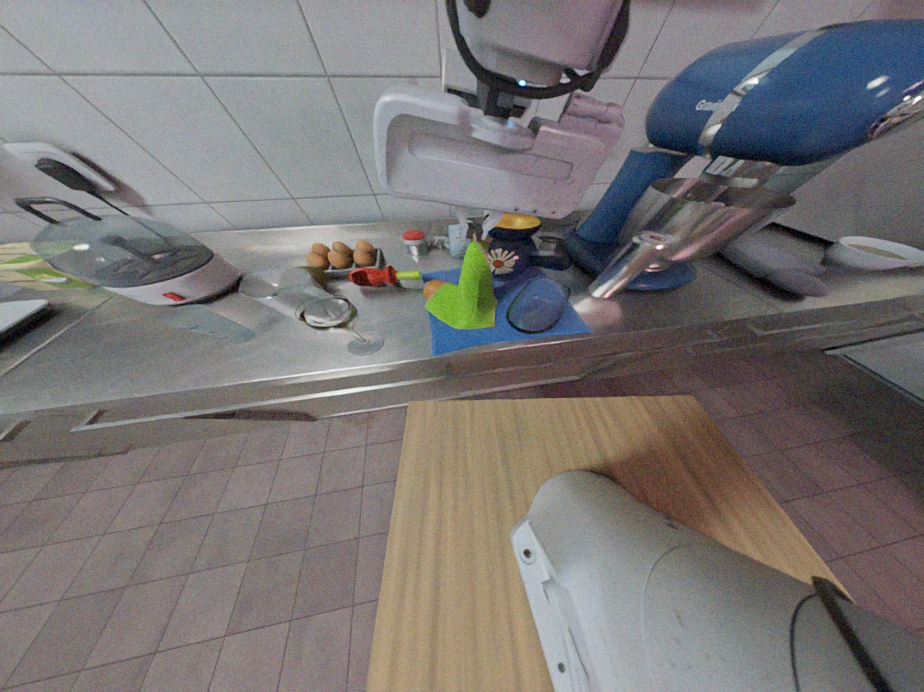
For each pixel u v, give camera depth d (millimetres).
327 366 314
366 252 445
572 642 157
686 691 79
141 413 399
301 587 683
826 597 79
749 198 346
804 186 569
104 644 612
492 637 172
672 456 257
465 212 211
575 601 134
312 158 427
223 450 945
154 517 796
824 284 407
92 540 755
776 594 83
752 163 261
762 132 238
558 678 155
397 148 151
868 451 940
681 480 241
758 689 66
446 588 189
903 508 811
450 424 282
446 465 251
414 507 226
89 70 299
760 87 230
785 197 307
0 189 399
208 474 886
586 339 354
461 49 110
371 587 683
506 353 359
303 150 413
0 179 387
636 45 354
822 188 544
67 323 373
